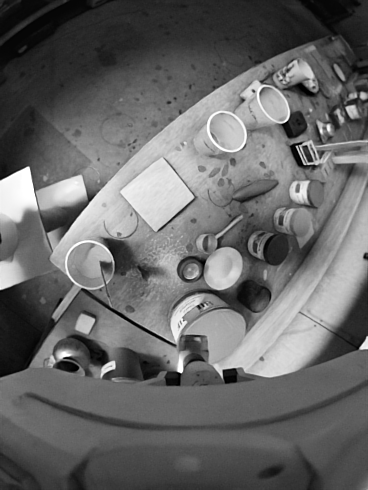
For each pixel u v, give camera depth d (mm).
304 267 626
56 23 592
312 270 591
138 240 440
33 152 952
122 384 78
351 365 57
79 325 504
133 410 54
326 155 510
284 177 539
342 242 596
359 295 433
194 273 462
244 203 510
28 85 769
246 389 68
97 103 1019
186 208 461
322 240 629
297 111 481
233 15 1044
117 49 919
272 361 524
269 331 567
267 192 528
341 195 665
